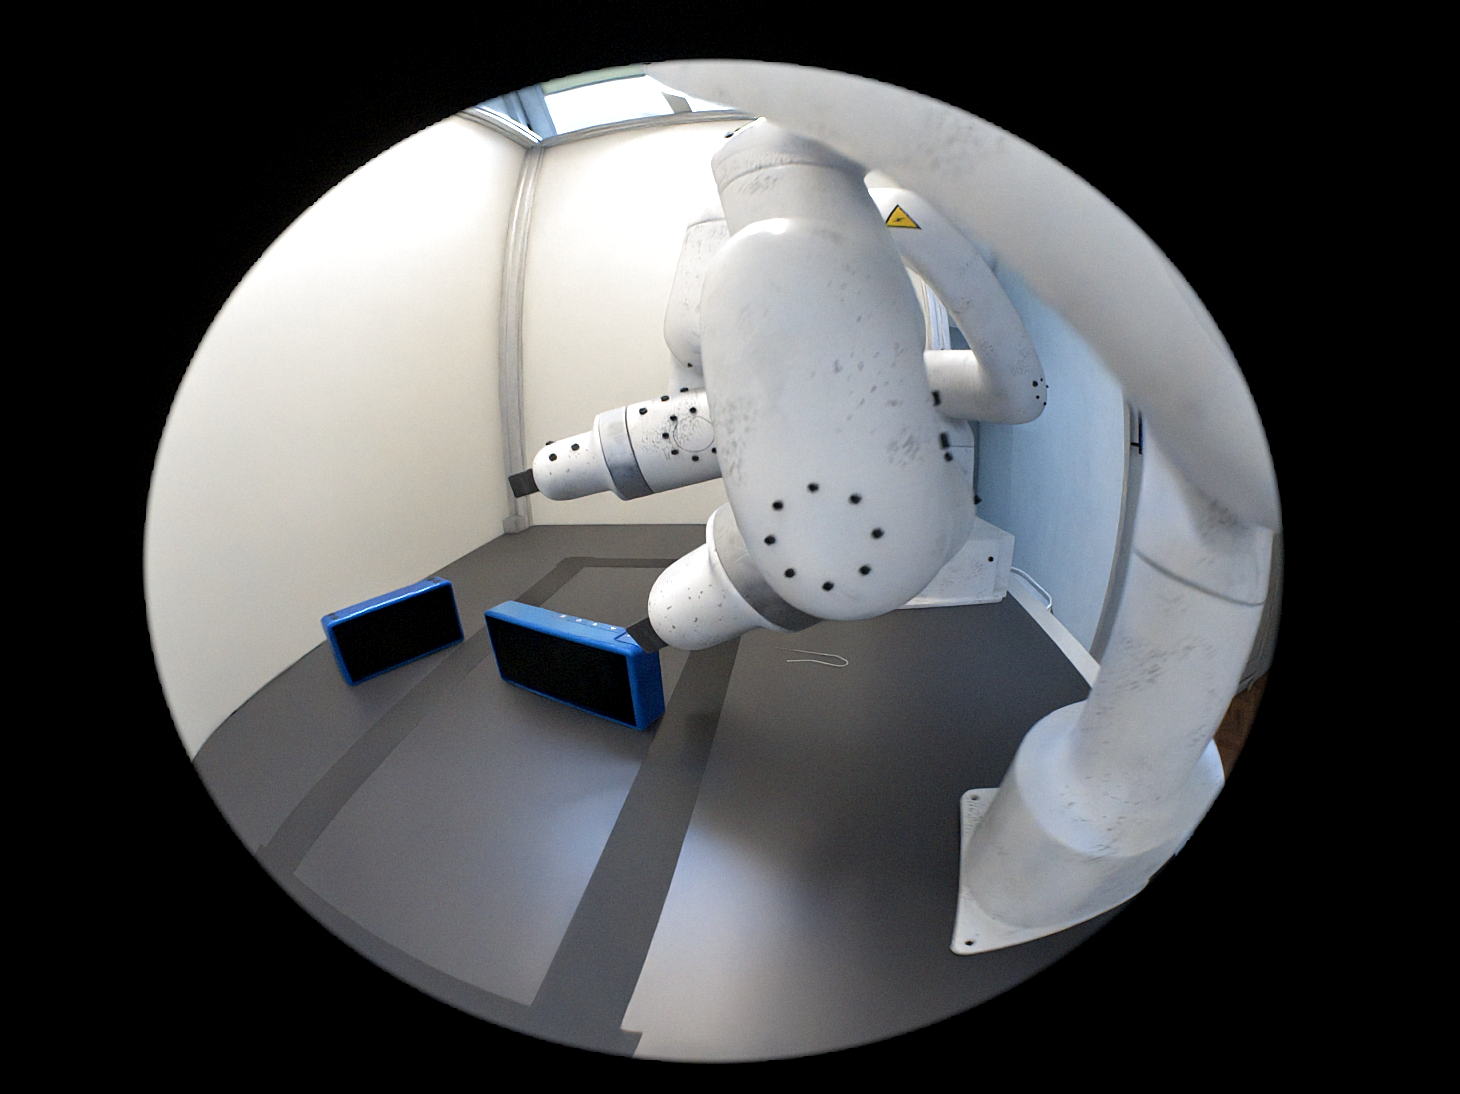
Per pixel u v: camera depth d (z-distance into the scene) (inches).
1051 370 39.23
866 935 5.80
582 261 28.00
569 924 6.23
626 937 6.05
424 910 5.65
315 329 13.34
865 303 5.40
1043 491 45.64
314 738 10.37
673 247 27.12
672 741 12.13
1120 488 30.43
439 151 13.51
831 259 5.38
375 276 15.83
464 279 23.57
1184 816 3.19
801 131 2.49
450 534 26.97
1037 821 5.00
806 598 6.68
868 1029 3.01
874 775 10.40
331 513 17.23
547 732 12.37
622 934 6.12
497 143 18.61
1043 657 14.63
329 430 16.32
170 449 6.16
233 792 6.07
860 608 6.49
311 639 15.81
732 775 10.80
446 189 17.27
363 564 19.61
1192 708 3.43
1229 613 2.97
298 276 10.31
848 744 11.67
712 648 17.02
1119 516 30.98
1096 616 34.66
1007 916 4.88
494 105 19.92
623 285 28.48
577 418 32.09
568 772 10.81
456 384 25.78
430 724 12.21
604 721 12.98
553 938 5.79
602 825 9.11
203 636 9.09
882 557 6.07
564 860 7.97
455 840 8.02
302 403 14.15
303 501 15.34
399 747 10.93
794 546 6.43
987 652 15.49
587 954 5.50
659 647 11.12
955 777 9.86
